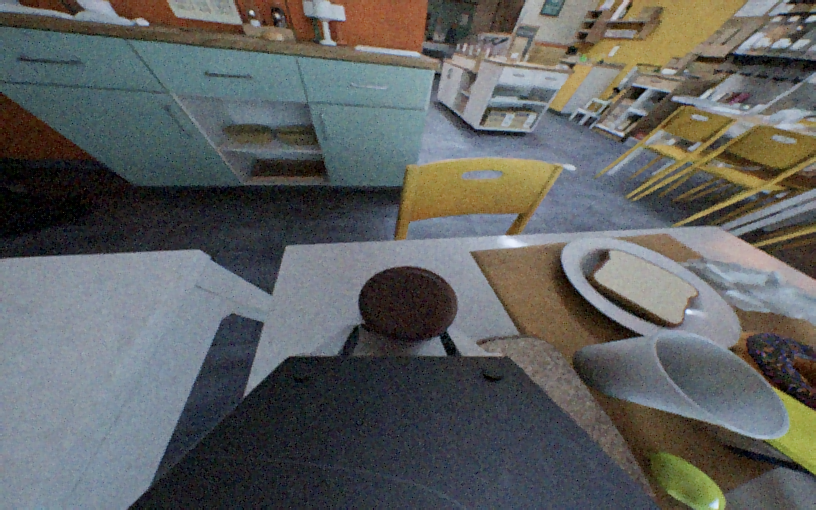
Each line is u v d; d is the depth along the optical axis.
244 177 1.377
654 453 0.153
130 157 1.105
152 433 0.190
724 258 0.339
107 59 0.773
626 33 3.307
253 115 1.306
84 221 1.137
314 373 0.066
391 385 0.061
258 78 0.878
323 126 1.058
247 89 0.907
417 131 1.179
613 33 3.467
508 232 0.715
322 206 1.422
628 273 0.266
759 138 1.248
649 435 0.168
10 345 0.171
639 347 0.150
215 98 1.166
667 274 0.272
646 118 2.914
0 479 0.125
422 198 0.498
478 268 0.276
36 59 0.729
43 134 1.266
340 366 0.070
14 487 0.123
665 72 2.681
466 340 0.113
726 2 2.482
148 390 0.190
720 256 0.342
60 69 0.780
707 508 0.126
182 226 1.177
